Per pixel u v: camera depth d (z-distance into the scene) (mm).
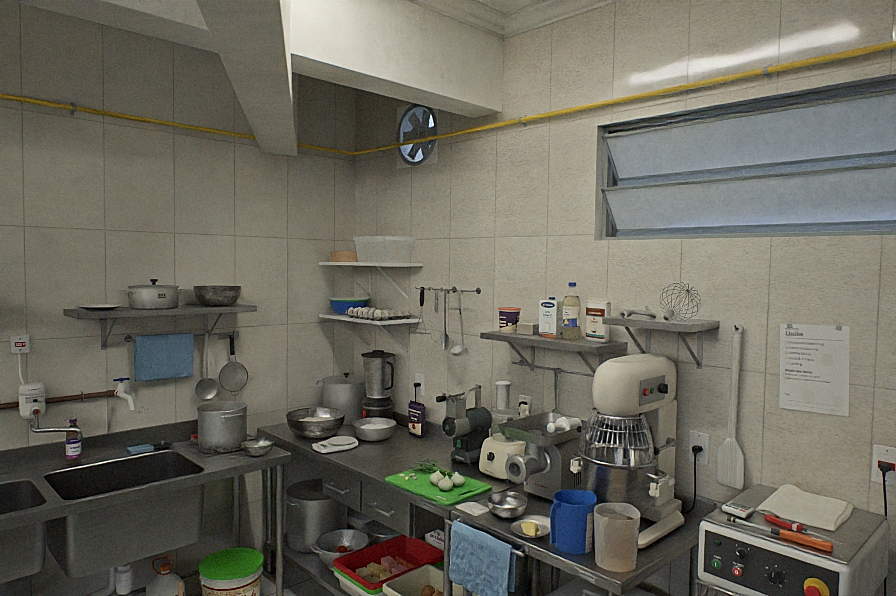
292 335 3725
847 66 2010
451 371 3383
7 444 2758
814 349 2098
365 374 3546
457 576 2294
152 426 3170
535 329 2791
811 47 2083
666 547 2109
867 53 1969
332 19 2375
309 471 3853
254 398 3573
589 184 2722
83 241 2928
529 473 2369
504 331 2883
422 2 2668
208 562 3134
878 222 2064
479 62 2946
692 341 2404
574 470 2313
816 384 2096
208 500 3412
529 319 2983
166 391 3227
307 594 3411
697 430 2398
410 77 2657
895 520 1946
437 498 2487
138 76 3061
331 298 3717
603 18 2652
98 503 2478
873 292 1973
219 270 3393
